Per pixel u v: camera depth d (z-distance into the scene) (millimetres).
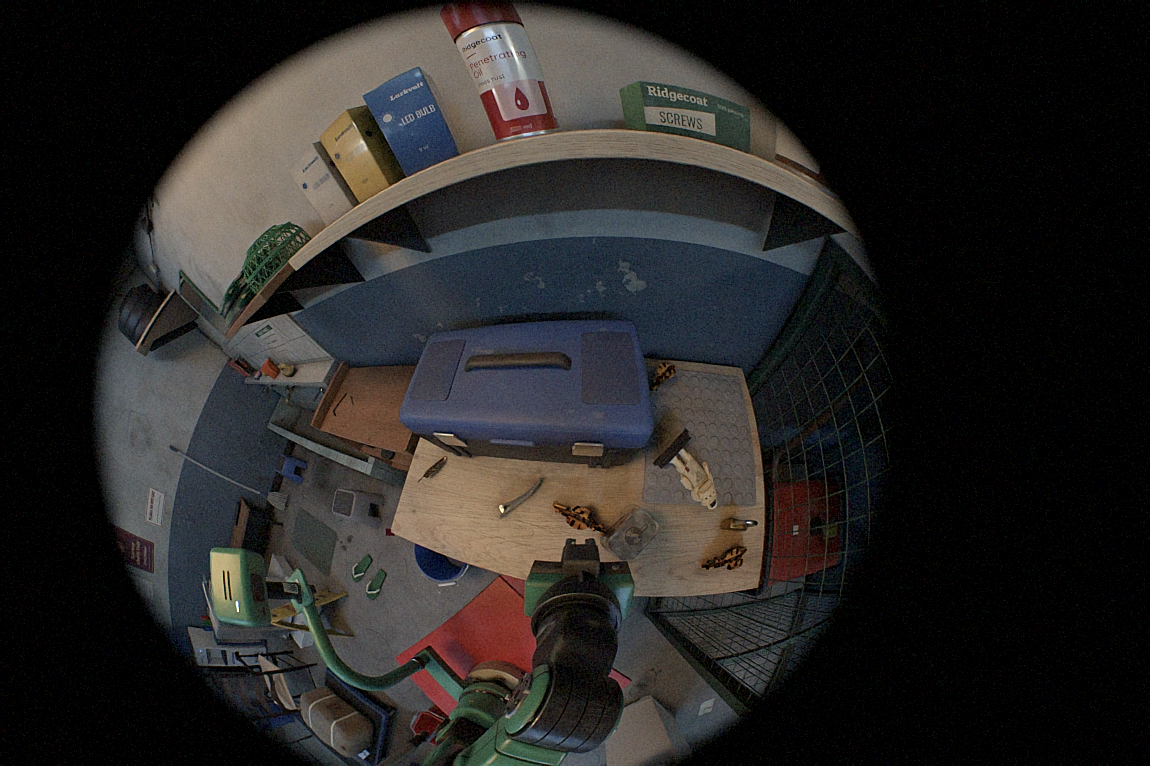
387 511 1440
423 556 1049
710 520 297
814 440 459
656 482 367
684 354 455
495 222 328
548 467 453
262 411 1756
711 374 415
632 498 374
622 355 315
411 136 132
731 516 281
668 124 71
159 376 667
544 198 273
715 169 67
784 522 364
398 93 86
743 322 310
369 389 805
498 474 476
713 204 174
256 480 1652
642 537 259
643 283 350
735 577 221
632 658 633
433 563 1066
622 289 378
